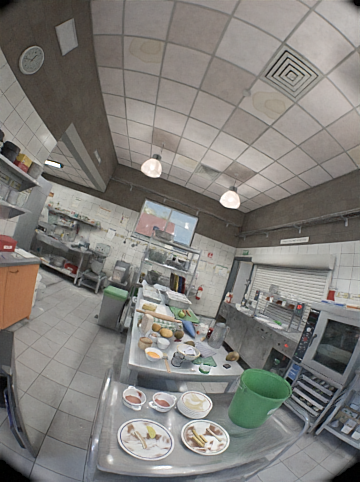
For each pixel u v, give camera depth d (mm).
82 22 659
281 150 2381
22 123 1039
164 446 274
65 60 986
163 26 925
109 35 1021
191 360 820
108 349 1810
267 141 2337
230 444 301
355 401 543
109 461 147
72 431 453
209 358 934
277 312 2749
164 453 236
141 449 240
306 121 1608
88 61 1333
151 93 2070
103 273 4224
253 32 777
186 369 753
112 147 3888
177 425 407
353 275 1559
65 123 1769
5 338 605
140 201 4902
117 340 2131
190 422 423
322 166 2206
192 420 451
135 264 4681
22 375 678
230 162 3293
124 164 4847
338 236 2024
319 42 509
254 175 3399
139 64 1536
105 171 4152
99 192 4663
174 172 4514
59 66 982
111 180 4774
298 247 2887
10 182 1248
